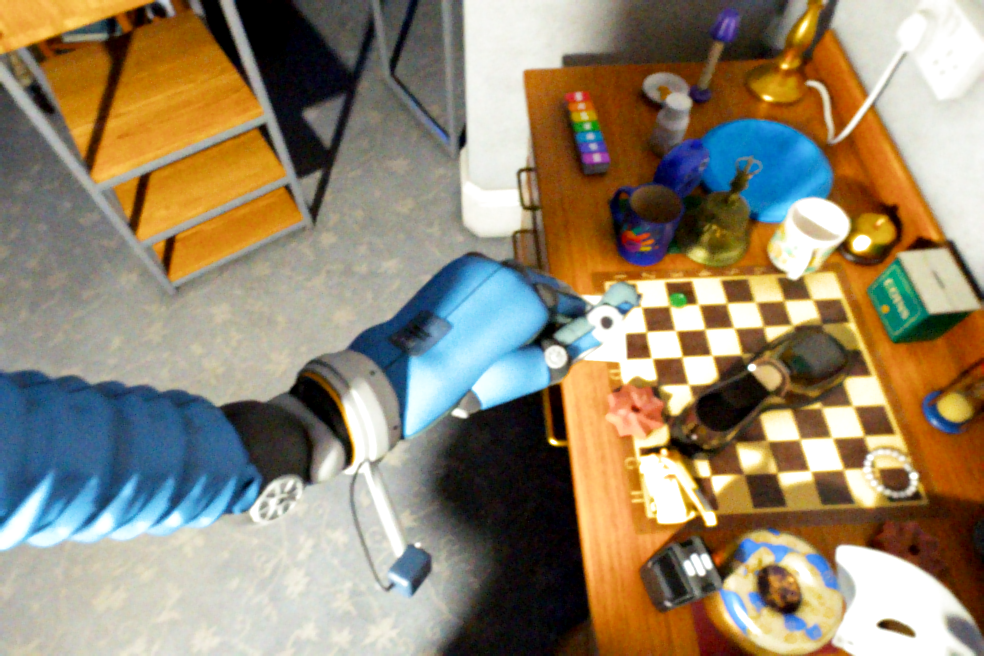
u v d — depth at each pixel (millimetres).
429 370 447
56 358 1747
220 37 2432
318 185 2062
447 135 2173
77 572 1461
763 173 1038
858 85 1091
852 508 784
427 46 2420
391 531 396
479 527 1502
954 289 840
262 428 380
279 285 1863
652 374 880
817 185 1021
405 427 443
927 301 831
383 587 370
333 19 2512
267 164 1761
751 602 645
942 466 810
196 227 1895
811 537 767
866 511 782
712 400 821
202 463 331
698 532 771
